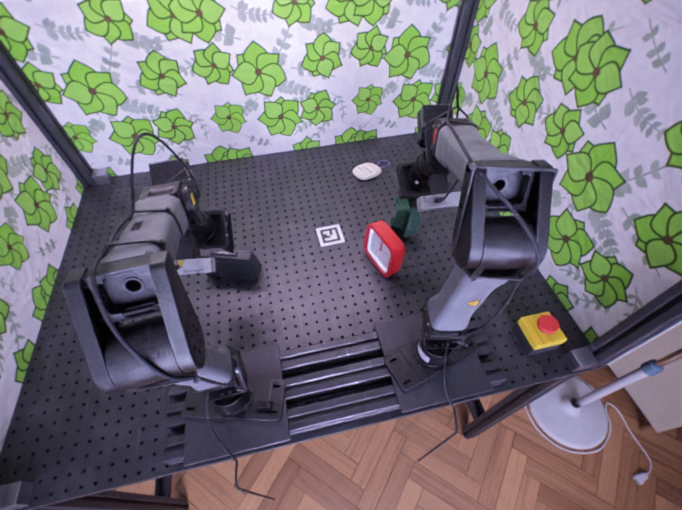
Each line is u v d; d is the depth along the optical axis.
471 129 0.519
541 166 0.372
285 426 0.641
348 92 1.095
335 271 0.904
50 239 0.910
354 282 0.883
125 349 0.316
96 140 1.040
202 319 0.826
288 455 1.430
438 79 1.127
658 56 0.545
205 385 0.515
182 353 0.323
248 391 0.652
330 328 0.808
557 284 0.845
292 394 0.681
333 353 0.730
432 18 0.978
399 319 0.768
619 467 1.391
